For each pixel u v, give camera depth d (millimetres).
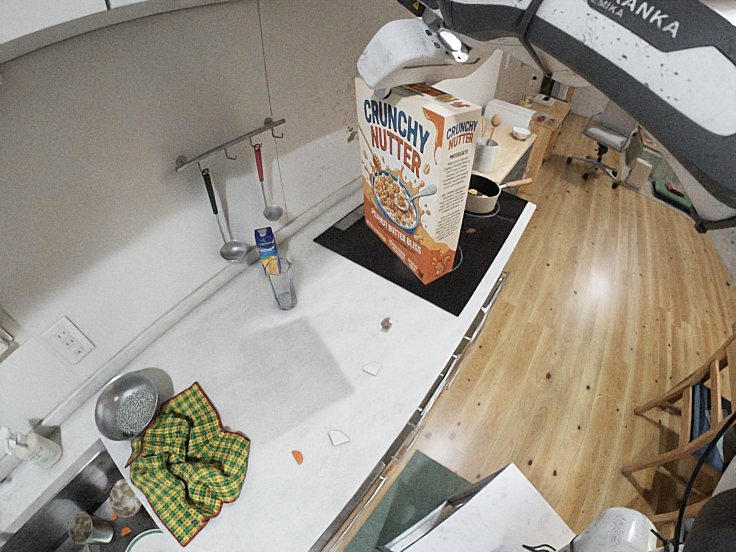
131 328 699
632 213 2852
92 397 642
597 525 327
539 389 1574
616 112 2973
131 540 570
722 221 100
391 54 284
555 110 2817
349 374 728
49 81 337
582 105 5236
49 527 491
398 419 656
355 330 811
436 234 479
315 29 719
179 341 771
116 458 553
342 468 585
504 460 1332
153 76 482
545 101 2873
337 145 1047
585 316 1908
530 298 2012
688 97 85
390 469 1323
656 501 1096
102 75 405
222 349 761
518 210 1191
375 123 457
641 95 102
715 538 90
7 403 456
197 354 748
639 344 1744
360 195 1233
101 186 504
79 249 515
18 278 423
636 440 1327
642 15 86
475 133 372
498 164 1478
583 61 117
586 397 1524
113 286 615
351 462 593
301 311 848
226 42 561
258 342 779
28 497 450
